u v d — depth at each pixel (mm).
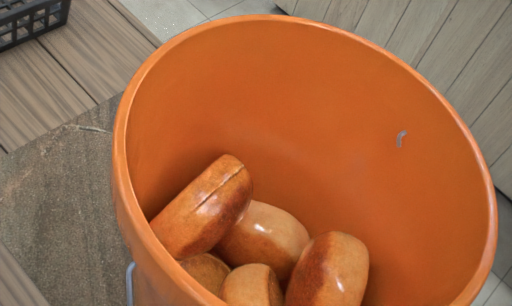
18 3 808
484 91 1661
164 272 321
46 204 635
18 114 699
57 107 716
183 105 481
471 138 426
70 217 631
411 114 468
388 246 504
